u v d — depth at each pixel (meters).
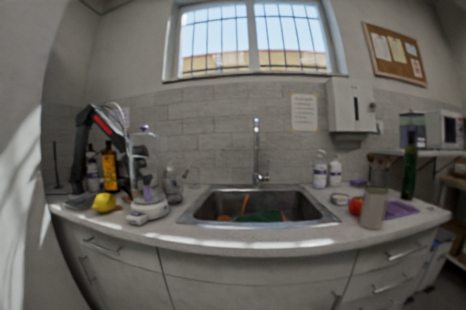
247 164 0.939
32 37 0.270
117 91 1.026
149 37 0.970
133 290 0.461
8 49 0.195
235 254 0.351
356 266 0.354
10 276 0.173
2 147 0.239
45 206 0.401
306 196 0.675
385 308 0.305
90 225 0.410
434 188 0.761
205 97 0.942
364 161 0.849
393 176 0.823
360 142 0.846
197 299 0.423
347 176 0.870
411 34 0.703
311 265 0.371
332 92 0.763
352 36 0.801
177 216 0.516
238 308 0.408
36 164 0.380
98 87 1.050
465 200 0.614
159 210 0.484
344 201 0.530
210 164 0.965
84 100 1.079
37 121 0.380
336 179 0.780
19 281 0.196
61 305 0.315
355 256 0.353
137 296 0.462
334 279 0.367
